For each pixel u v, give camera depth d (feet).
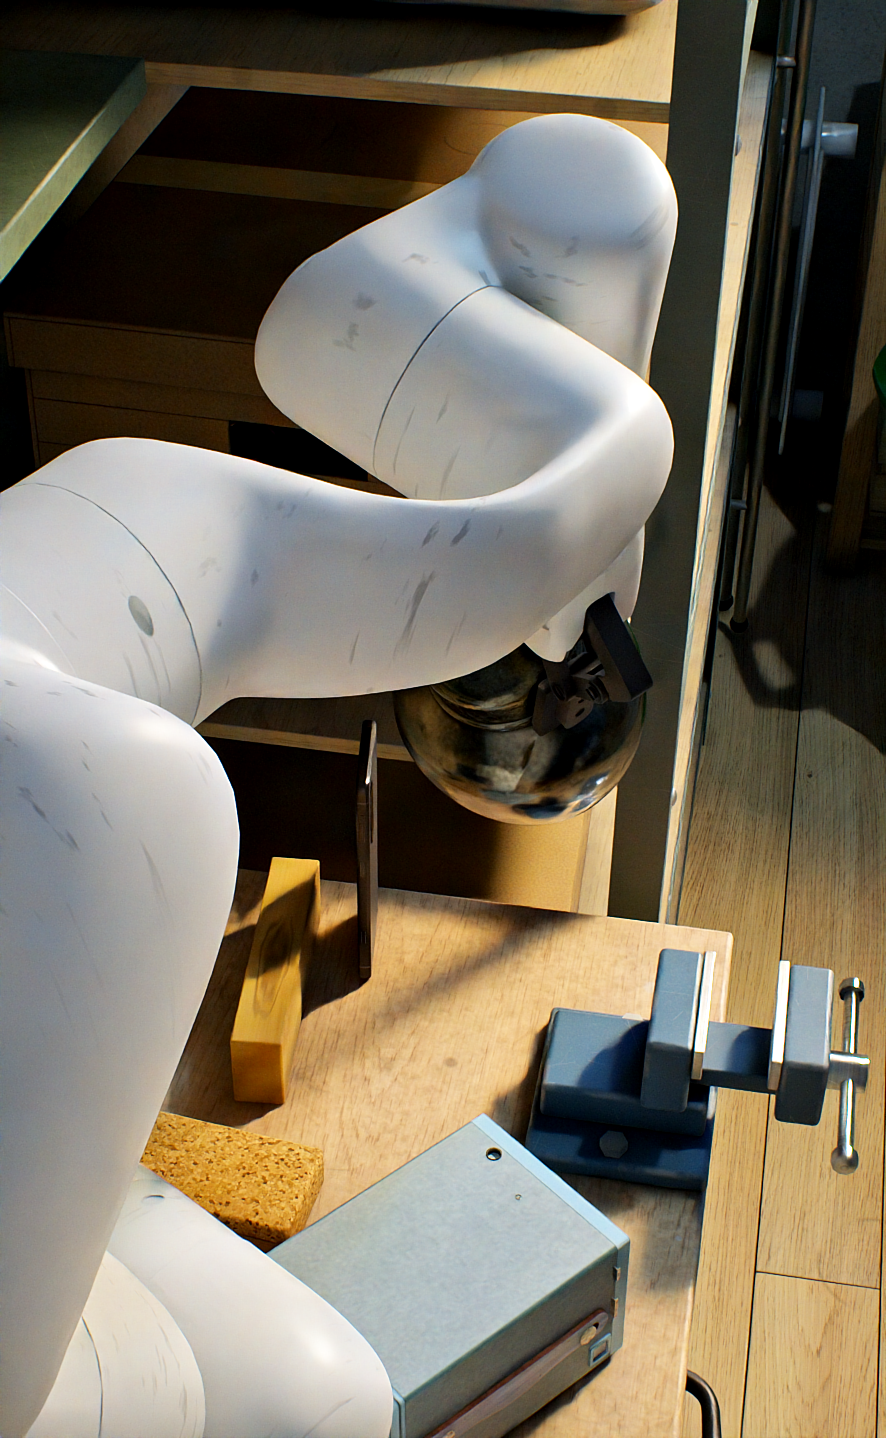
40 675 1.652
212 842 1.649
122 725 1.595
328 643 2.023
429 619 2.041
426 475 2.254
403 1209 3.526
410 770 5.455
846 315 11.736
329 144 5.060
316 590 1.981
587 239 2.310
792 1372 7.035
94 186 5.612
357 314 2.243
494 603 2.076
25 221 3.095
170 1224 2.576
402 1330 3.331
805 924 8.751
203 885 1.646
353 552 1.978
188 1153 3.872
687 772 6.788
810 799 9.383
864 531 10.679
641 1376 3.618
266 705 4.652
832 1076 3.920
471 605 2.058
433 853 5.204
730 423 8.545
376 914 4.472
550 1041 4.061
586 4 3.821
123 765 1.579
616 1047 4.044
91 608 1.811
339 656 2.040
